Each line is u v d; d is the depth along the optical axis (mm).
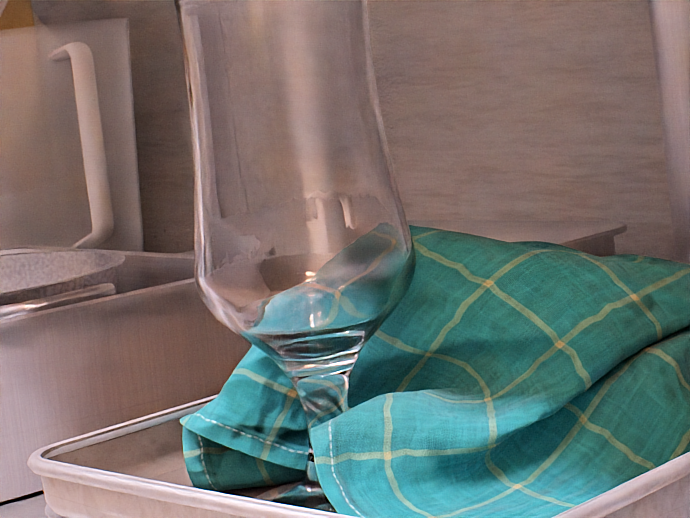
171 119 1615
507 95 1301
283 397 577
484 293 571
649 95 1205
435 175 1371
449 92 1344
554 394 552
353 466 542
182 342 850
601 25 1225
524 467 564
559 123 1269
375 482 544
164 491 525
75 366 802
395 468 547
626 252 1245
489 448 548
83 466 608
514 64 1291
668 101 1091
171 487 525
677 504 501
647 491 483
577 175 1265
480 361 579
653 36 1094
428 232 594
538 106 1281
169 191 1637
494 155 1321
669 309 581
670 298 584
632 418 560
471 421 548
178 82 1597
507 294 569
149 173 1656
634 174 1227
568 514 457
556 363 558
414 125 1379
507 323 568
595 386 567
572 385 553
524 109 1291
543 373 560
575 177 1267
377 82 1401
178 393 850
